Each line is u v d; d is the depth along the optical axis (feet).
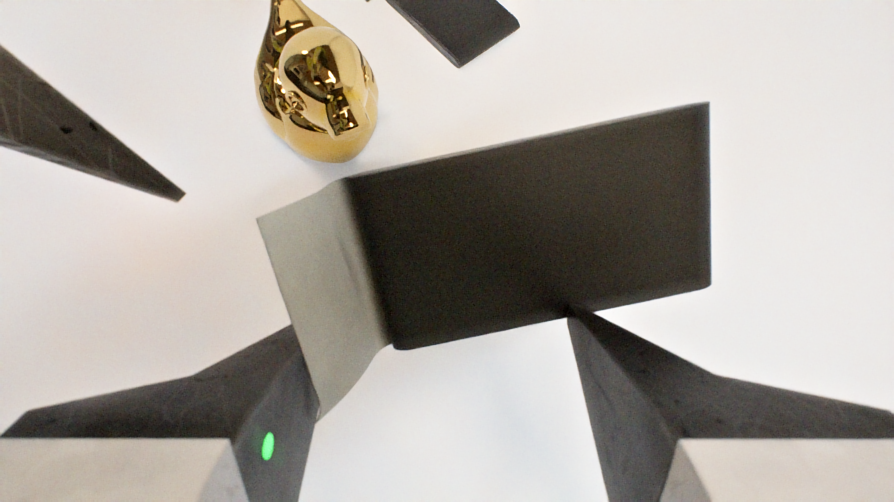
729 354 0.766
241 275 0.752
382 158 0.845
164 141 0.825
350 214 0.401
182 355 0.704
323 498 0.652
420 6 0.940
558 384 0.729
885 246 0.857
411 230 0.395
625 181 0.392
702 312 0.787
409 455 0.679
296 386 0.316
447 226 0.395
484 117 0.891
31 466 0.209
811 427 0.233
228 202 0.794
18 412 0.662
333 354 0.362
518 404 0.715
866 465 0.204
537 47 0.960
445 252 0.403
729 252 0.830
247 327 0.725
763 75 0.978
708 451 0.211
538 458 0.690
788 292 0.812
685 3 1.034
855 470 0.202
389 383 0.711
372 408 0.697
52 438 0.233
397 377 0.715
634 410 0.269
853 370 0.772
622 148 0.383
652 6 1.024
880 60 1.018
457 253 0.404
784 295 0.809
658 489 0.238
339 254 0.372
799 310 0.801
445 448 0.686
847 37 1.034
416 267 0.406
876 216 0.878
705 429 0.233
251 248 0.769
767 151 0.912
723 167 0.892
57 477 0.204
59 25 0.894
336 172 0.828
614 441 0.302
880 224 0.873
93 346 0.699
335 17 0.949
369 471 0.668
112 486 0.200
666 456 0.229
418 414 0.699
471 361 0.732
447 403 0.708
